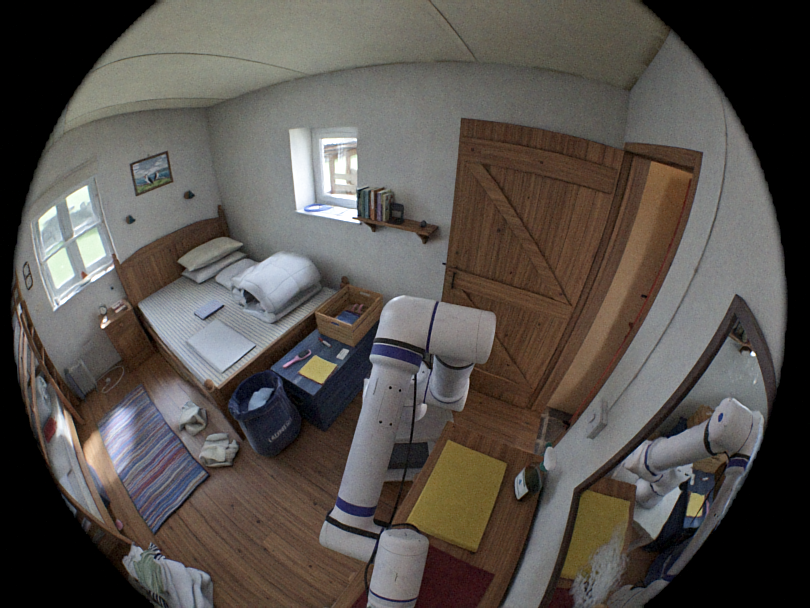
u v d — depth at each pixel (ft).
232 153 8.139
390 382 2.108
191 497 4.508
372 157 5.979
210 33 2.360
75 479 2.481
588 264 4.512
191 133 7.559
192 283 8.655
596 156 3.562
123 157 5.654
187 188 8.337
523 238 4.874
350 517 1.763
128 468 4.495
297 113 6.210
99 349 6.542
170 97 5.131
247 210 9.220
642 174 3.321
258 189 8.375
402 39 3.358
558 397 6.741
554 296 5.100
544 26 2.110
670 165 1.913
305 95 5.823
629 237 4.169
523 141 4.054
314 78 5.462
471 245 5.548
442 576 2.012
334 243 7.917
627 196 3.616
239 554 3.757
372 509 1.847
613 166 3.487
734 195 0.739
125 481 4.162
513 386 6.728
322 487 5.274
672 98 1.402
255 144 7.435
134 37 1.227
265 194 8.326
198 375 5.681
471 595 1.814
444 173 5.420
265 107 6.537
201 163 8.446
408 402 4.052
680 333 1.303
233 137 7.733
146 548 2.995
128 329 6.802
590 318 5.039
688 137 1.260
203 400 6.749
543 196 4.368
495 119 4.380
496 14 2.162
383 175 6.097
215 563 3.431
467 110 4.521
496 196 4.734
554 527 1.945
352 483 1.865
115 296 6.900
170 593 1.948
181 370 6.471
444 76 4.330
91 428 4.944
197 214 9.102
